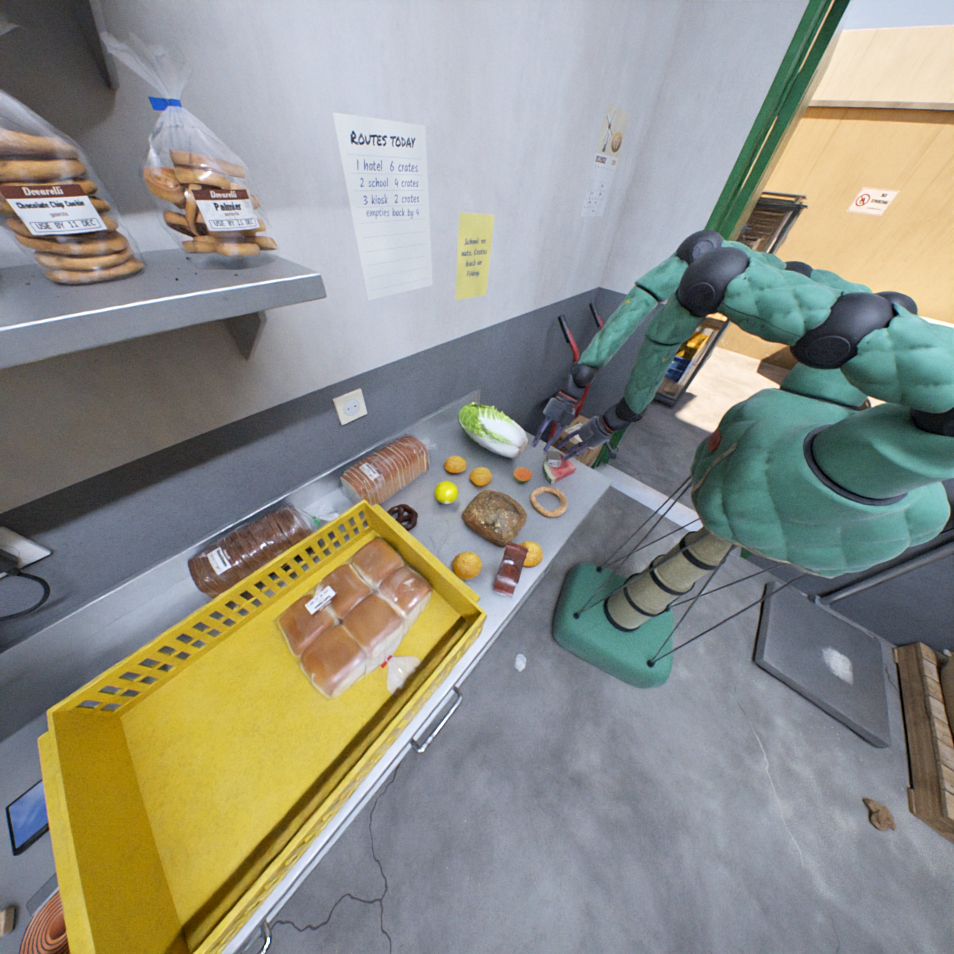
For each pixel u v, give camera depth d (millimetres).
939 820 974
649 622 1341
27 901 360
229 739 489
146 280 312
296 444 750
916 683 1282
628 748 1161
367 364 784
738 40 920
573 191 1033
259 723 506
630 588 1197
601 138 993
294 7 388
